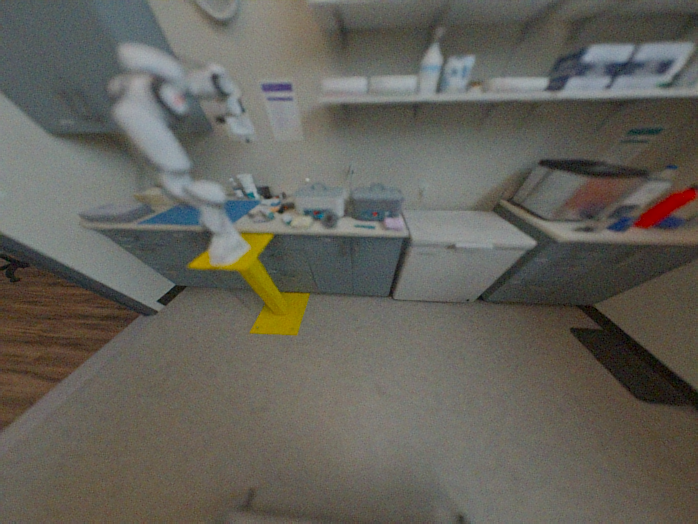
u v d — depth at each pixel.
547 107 0.877
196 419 0.963
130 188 1.311
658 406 0.989
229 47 0.869
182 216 1.137
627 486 0.774
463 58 0.718
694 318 0.990
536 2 0.629
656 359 1.110
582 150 1.089
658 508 0.730
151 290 1.465
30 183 0.920
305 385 1.083
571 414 0.965
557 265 1.079
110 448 0.880
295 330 1.360
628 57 0.692
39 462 0.845
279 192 1.418
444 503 0.744
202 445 0.885
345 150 1.179
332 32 0.813
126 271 1.306
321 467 0.825
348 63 0.882
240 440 0.898
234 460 0.844
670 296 1.070
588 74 0.715
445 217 1.240
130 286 1.331
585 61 0.690
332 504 0.744
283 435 0.911
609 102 0.923
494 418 0.955
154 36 0.812
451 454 0.853
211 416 0.972
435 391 1.053
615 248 0.966
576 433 0.907
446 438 0.897
